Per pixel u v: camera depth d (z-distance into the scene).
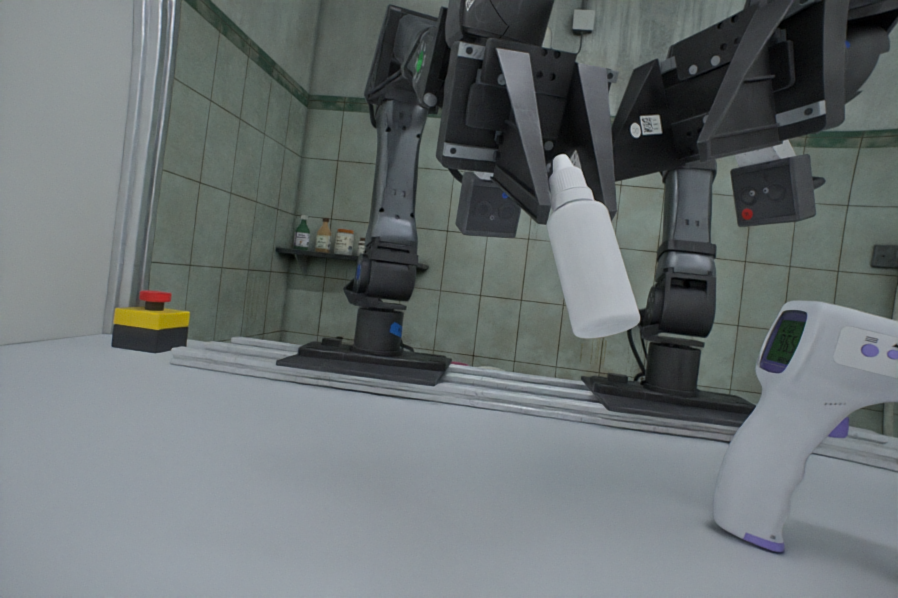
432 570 0.238
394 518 0.286
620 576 0.250
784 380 0.295
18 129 0.618
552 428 0.520
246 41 1.950
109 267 0.756
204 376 0.569
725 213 2.308
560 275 0.234
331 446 0.392
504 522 0.297
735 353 2.295
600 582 0.243
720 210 2.311
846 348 0.289
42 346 0.631
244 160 2.049
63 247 0.677
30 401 0.422
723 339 2.303
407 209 0.638
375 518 0.284
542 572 0.247
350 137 2.536
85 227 0.706
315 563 0.232
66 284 0.687
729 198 2.306
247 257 2.161
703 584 0.253
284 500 0.292
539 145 0.252
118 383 0.495
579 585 0.238
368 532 0.267
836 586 0.282
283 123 2.333
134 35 0.755
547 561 0.258
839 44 0.276
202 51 1.703
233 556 0.230
